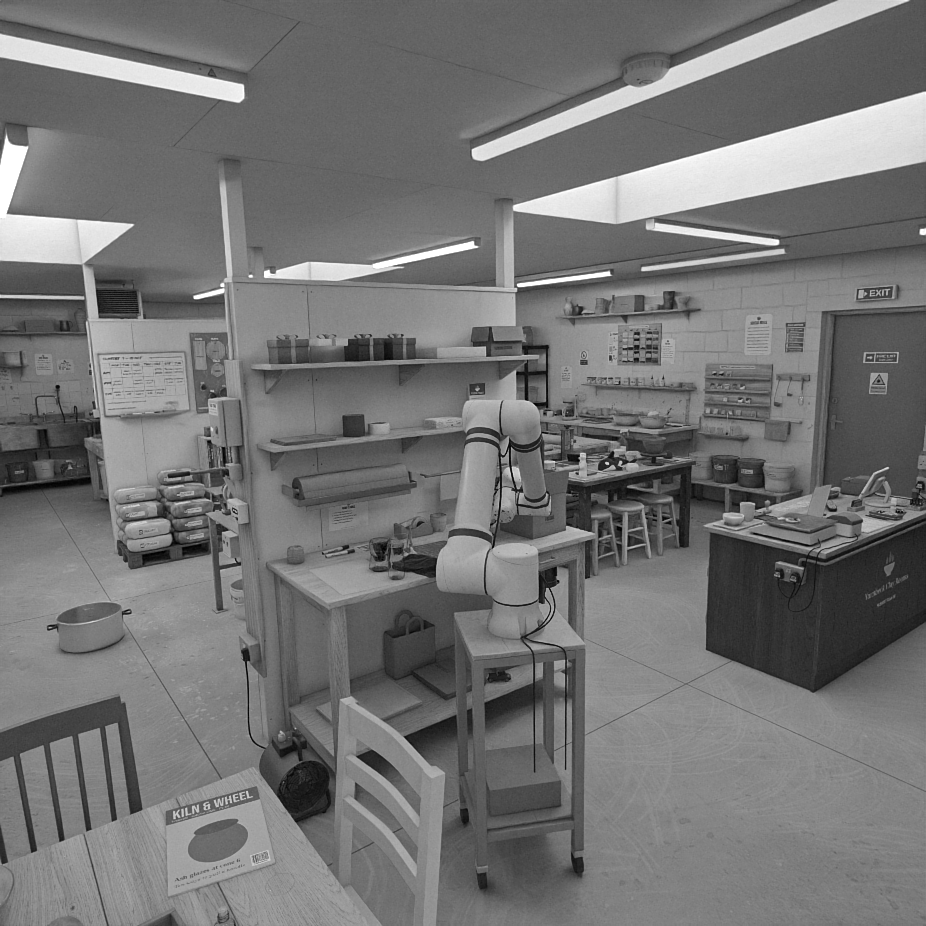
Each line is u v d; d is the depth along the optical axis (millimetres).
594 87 2059
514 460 3848
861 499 4443
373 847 2489
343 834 1708
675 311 7675
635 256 6148
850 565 3560
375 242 4978
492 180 3193
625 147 2703
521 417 2505
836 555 3448
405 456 3408
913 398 6126
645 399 8315
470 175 3090
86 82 1932
